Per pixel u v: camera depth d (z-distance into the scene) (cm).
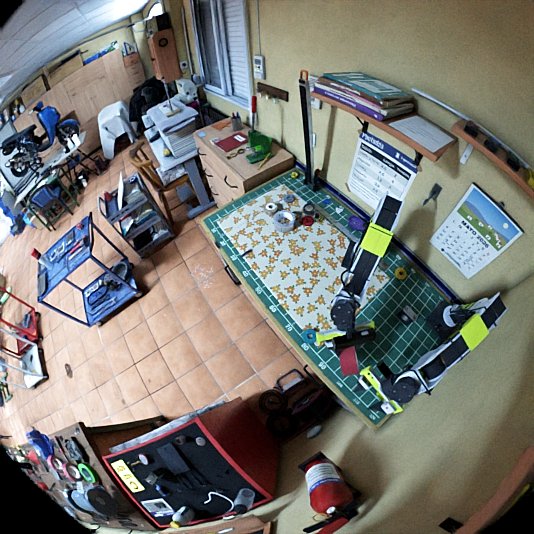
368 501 21.8
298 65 85.0
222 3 92.7
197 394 129.0
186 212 229.5
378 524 11.6
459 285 78.6
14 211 217.7
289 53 83.4
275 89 106.9
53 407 81.2
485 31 21.0
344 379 68.4
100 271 184.7
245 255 98.6
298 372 141.1
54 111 162.3
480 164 49.0
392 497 19.0
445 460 20.4
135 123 322.3
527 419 10.5
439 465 20.2
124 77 280.1
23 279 163.8
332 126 95.0
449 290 83.6
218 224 108.7
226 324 163.1
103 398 110.7
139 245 184.4
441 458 22.0
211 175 172.2
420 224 84.3
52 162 207.1
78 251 108.2
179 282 182.6
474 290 71.6
